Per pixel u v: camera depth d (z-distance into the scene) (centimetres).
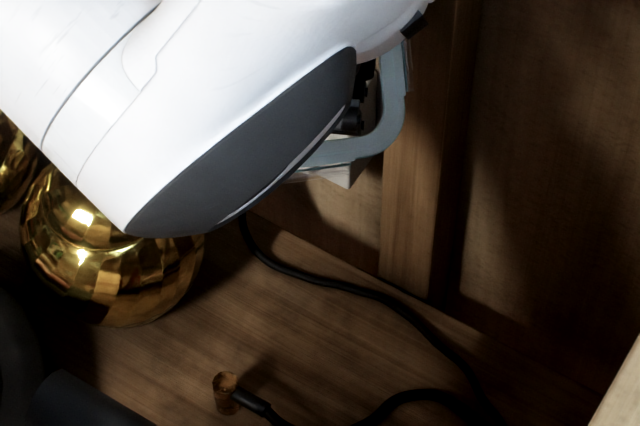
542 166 97.7
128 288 102.6
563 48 87.4
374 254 119.7
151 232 54.4
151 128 51.3
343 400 107.2
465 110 96.3
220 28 49.4
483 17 89.4
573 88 89.7
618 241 99.2
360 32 53.7
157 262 102.7
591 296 106.3
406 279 111.4
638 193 94.0
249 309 111.4
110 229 100.5
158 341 110.0
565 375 117.3
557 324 112.0
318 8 48.5
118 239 101.1
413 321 109.8
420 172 99.0
